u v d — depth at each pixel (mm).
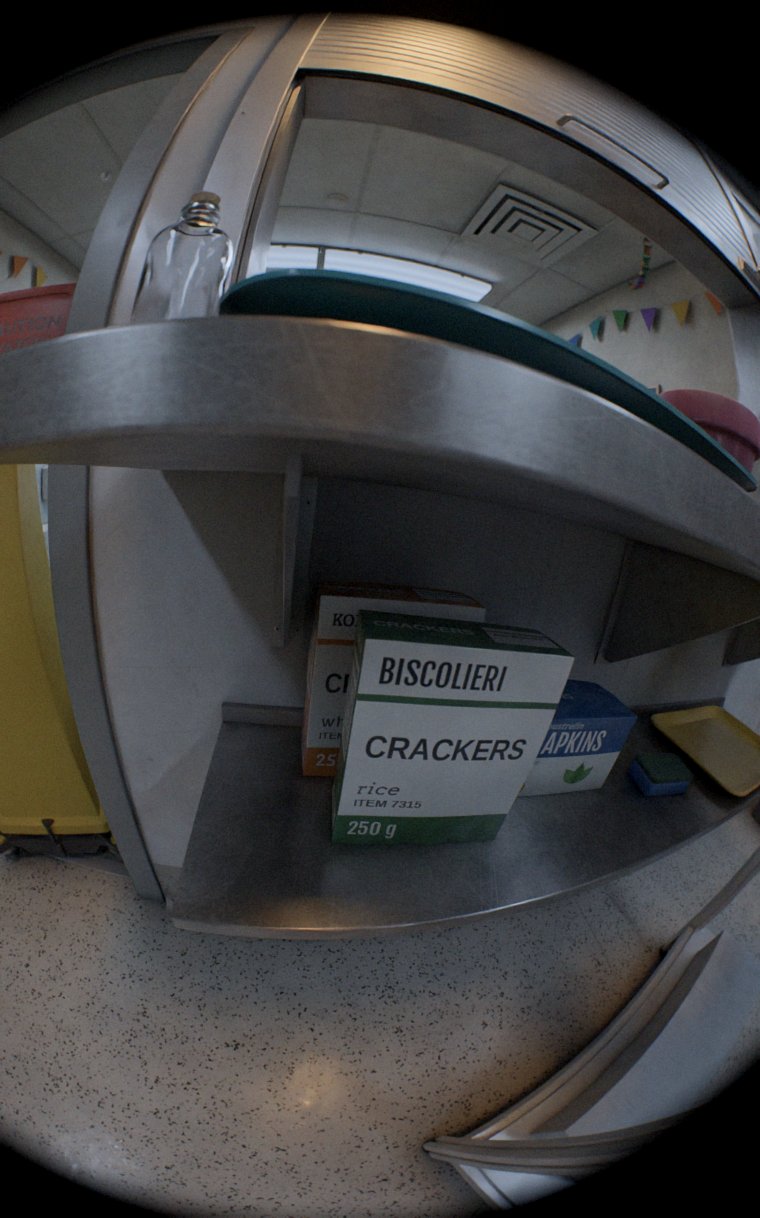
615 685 537
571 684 424
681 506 111
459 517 427
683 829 289
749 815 767
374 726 273
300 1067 344
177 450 148
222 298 99
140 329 83
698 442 116
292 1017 452
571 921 627
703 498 110
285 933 231
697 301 726
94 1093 179
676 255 303
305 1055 371
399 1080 314
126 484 388
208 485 397
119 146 488
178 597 440
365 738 276
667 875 672
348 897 263
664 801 345
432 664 256
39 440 92
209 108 150
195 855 285
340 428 99
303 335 89
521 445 103
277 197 315
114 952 506
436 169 798
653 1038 158
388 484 388
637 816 330
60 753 641
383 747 279
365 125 553
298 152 763
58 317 439
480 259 1533
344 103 192
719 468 126
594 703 377
